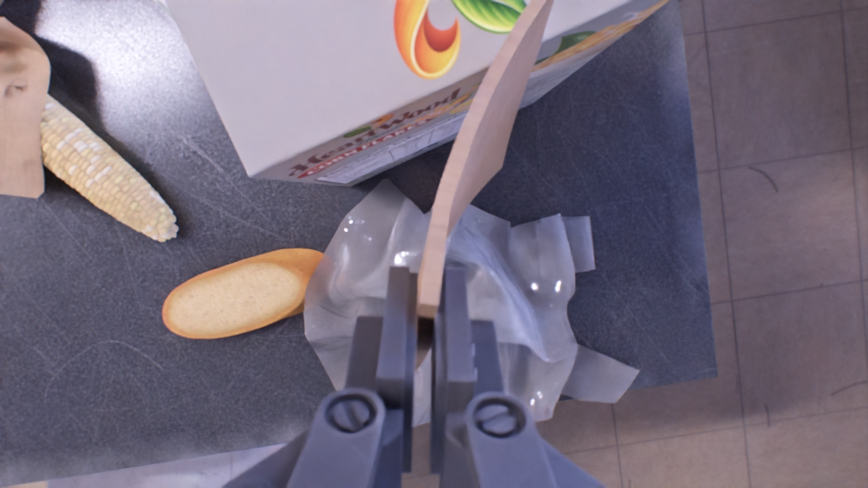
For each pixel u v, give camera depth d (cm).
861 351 130.7
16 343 52.4
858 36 123.6
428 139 38.7
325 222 51.8
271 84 19.5
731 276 128.4
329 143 20.6
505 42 15.6
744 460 132.8
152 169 51.1
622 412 131.2
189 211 51.5
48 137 46.2
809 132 125.5
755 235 127.6
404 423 11.2
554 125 51.3
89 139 47.5
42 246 51.6
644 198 52.1
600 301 53.0
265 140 19.8
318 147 20.3
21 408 53.0
